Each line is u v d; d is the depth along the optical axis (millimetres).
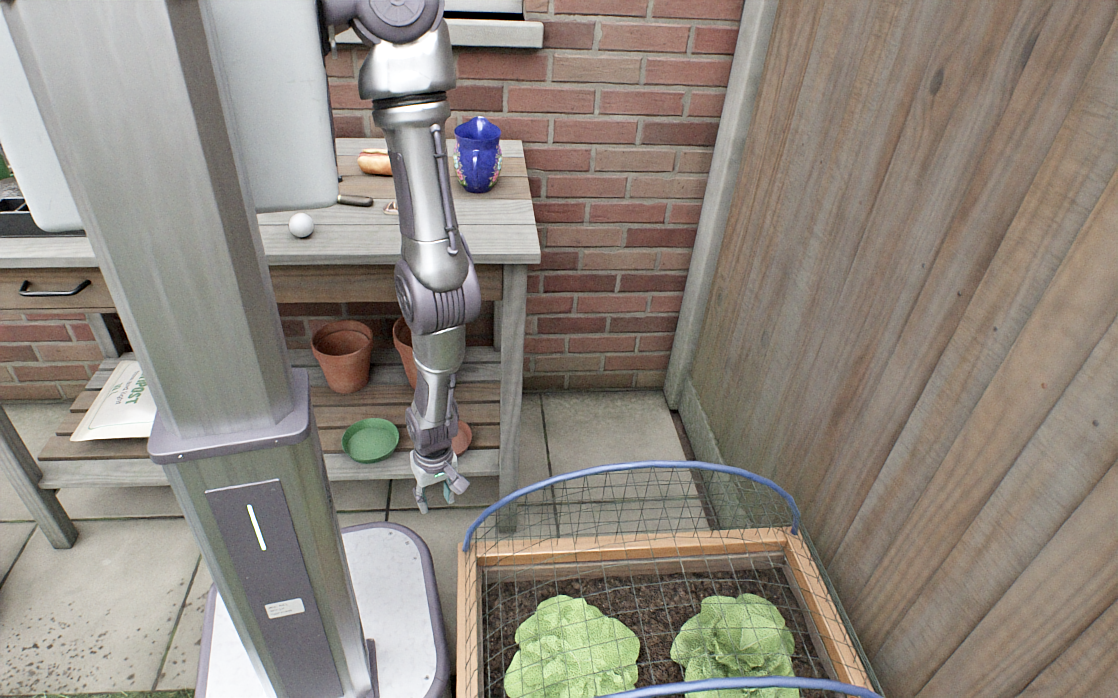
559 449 1942
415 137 705
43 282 1149
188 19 466
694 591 1140
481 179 1314
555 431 2000
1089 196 685
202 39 481
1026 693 763
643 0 1450
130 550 1591
